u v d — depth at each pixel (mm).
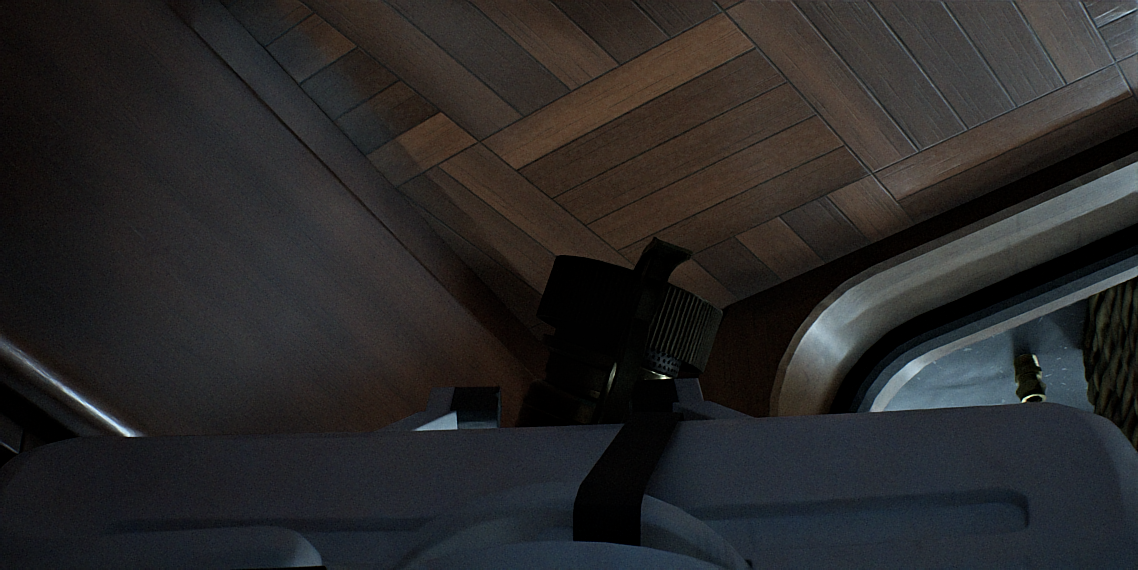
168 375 387
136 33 415
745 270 646
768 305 653
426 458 230
